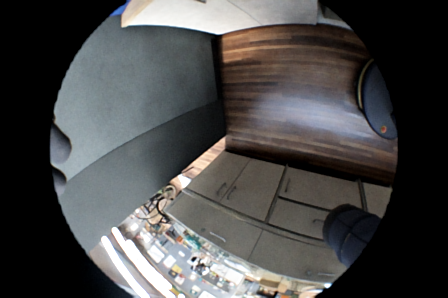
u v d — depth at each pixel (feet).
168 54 2.408
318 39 2.148
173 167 3.229
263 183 3.592
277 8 1.481
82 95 1.286
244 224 2.709
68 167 1.234
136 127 2.254
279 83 3.254
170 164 3.132
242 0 1.299
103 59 1.390
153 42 2.034
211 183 3.824
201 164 6.999
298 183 3.386
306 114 3.249
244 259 2.045
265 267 1.844
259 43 2.959
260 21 2.208
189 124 3.423
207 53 3.354
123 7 0.939
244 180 3.786
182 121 3.204
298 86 3.025
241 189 3.510
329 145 3.233
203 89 3.579
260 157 4.774
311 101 3.018
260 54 3.109
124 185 2.193
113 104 1.790
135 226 31.114
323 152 3.423
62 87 0.906
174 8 1.304
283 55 2.827
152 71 2.240
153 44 2.052
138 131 2.305
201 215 3.018
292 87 3.122
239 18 2.055
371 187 2.457
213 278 13.463
